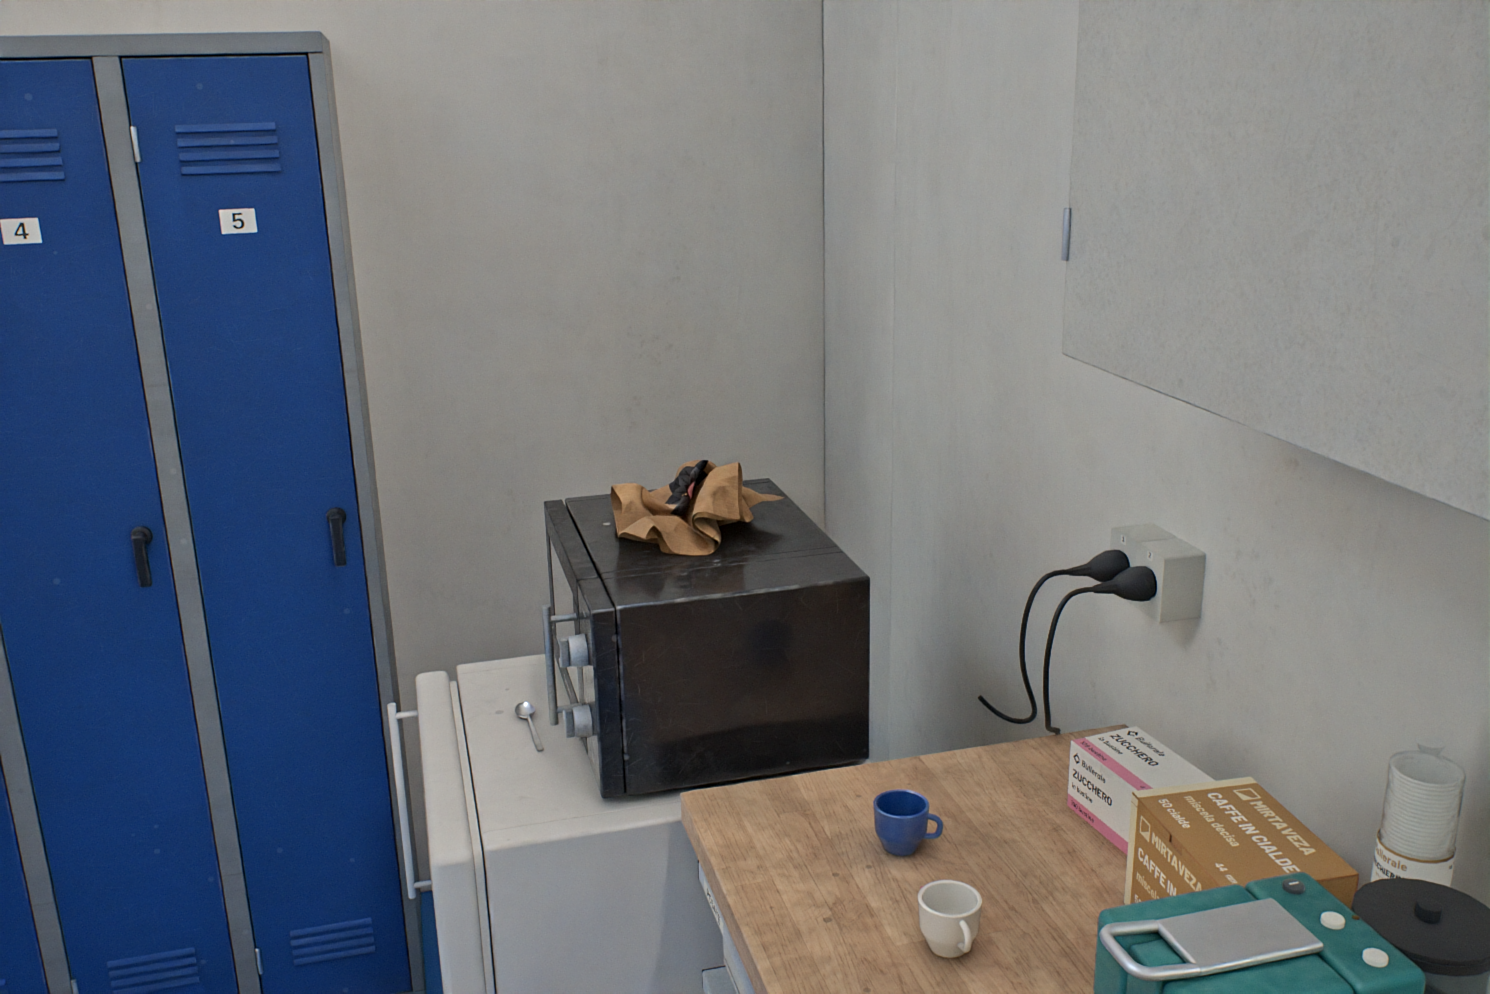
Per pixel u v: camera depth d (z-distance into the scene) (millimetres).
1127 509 1731
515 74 2558
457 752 1854
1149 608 1598
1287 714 1450
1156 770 1480
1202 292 1098
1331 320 951
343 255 2087
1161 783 1453
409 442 2704
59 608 2127
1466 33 810
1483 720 1181
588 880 1656
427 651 2839
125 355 2046
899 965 1301
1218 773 1588
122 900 2290
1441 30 829
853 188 2608
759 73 2677
